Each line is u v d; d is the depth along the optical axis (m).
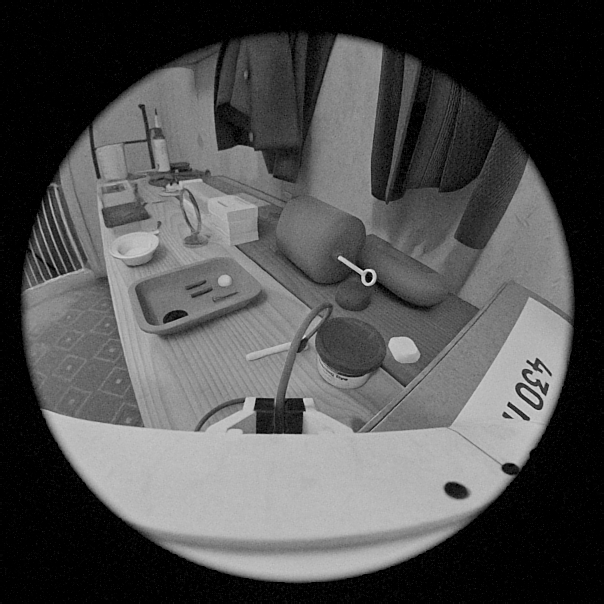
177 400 0.211
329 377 0.230
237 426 0.093
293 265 0.416
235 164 0.856
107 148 0.835
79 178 1.311
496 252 0.332
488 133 0.215
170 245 0.449
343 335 0.235
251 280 0.325
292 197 0.368
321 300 0.342
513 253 0.313
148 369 0.233
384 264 0.327
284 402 0.116
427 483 0.053
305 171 0.593
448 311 0.342
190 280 0.348
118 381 1.061
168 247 0.442
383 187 0.373
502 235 0.318
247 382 0.232
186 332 0.277
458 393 0.151
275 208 0.660
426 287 0.294
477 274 0.366
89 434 0.061
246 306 0.321
